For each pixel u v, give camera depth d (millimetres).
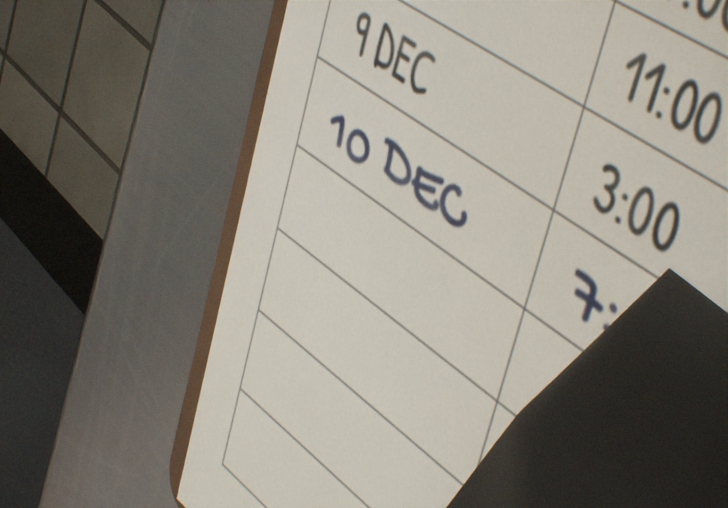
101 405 367
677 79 234
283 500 309
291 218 303
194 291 337
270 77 308
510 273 261
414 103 276
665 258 238
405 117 278
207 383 326
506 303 262
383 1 280
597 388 50
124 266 356
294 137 301
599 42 245
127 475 360
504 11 259
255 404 314
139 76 2040
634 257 242
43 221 2125
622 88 242
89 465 372
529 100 256
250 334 314
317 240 297
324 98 294
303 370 303
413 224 278
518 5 257
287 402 307
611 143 244
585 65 247
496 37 261
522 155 258
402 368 282
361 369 290
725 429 54
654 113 238
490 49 262
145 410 353
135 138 350
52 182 2212
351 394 293
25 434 1745
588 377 51
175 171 340
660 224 238
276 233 306
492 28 261
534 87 255
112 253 360
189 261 338
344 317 293
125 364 358
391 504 286
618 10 242
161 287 346
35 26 2222
